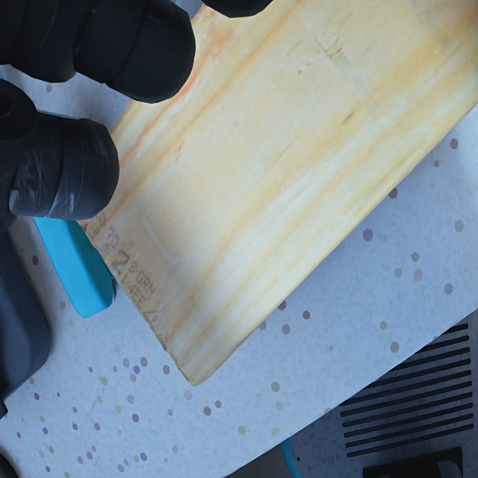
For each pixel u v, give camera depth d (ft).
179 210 0.506
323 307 0.807
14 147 0.229
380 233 0.746
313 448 3.264
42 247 0.885
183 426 0.943
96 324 0.913
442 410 2.970
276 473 4.401
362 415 3.108
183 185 0.496
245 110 0.457
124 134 0.486
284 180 0.474
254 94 0.449
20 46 0.189
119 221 0.523
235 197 0.490
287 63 0.433
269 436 0.908
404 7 0.391
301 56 0.428
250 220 0.495
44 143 0.250
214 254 0.515
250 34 0.429
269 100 0.449
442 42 0.394
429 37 0.395
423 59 0.404
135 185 0.505
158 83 0.265
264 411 0.894
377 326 0.796
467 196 0.692
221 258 0.516
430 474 2.950
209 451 0.949
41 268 0.901
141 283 0.544
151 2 0.235
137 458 0.996
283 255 0.501
